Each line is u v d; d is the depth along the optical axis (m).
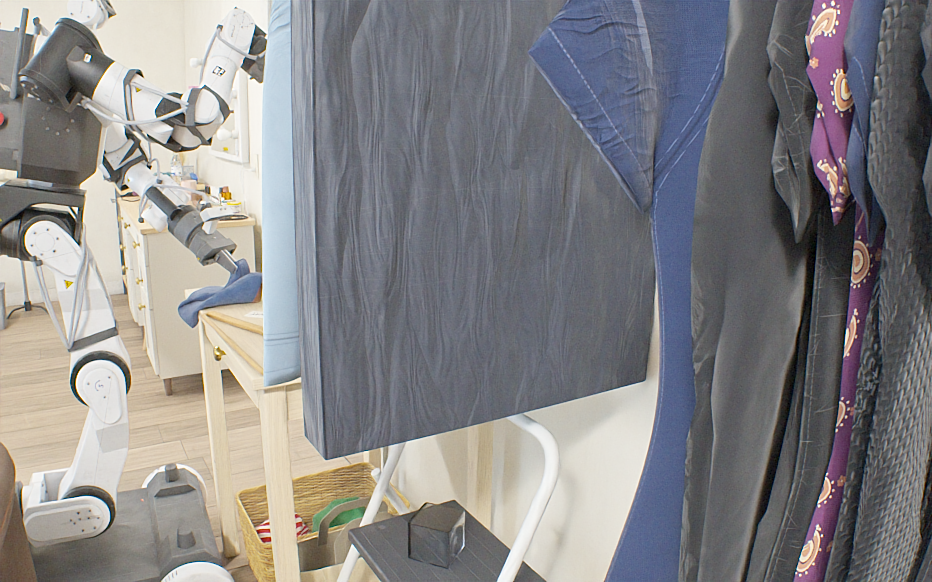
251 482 2.325
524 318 0.951
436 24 0.792
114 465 1.620
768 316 0.379
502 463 1.592
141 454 2.473
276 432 1.253
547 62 0.382
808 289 0.397
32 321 3.994
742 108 0.347
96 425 1.545
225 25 1.427
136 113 1.279
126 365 1.574
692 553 0.439
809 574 0.403
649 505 0.509
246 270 1.684
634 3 0.404
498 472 1.612
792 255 0.380
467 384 0.924
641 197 0.424
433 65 0.801
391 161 0.800
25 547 1.256
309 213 0.779
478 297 0.904
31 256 1.401
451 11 0.798
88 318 1.524
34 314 4.136
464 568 1.194
